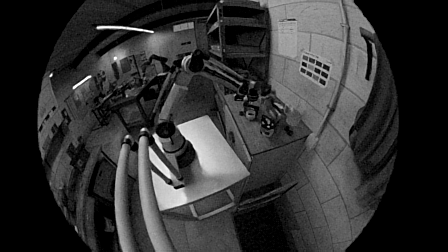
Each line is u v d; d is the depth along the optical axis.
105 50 2.565
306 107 0.590
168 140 0.404
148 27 2.805
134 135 2.131
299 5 0.272
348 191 0.208
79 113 1.816
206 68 0.350
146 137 0.172
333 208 0.271
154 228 0.051
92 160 0.602
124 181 0.097
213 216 0.977
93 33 0.818
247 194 1.156
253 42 1.013
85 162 0.543
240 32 1.216
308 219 0.469
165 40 3.923
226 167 0.477
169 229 0.811
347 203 0.176
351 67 0.191
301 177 0.675
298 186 0.702
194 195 0.383
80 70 1.557
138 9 1.241
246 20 0.658
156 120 0.379
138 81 2.024
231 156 0.519
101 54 2.566
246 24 0.641
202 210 1.040
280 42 0.629
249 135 0.602
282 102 0.834
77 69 1.346
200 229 0.847
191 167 0.488
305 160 0.641
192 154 0.503
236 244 0.673
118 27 1.164
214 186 0.412
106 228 0.334
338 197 0.268
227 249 0.630
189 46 4.399
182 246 0.646
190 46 4.409
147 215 0.061
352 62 0.173
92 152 0.684
